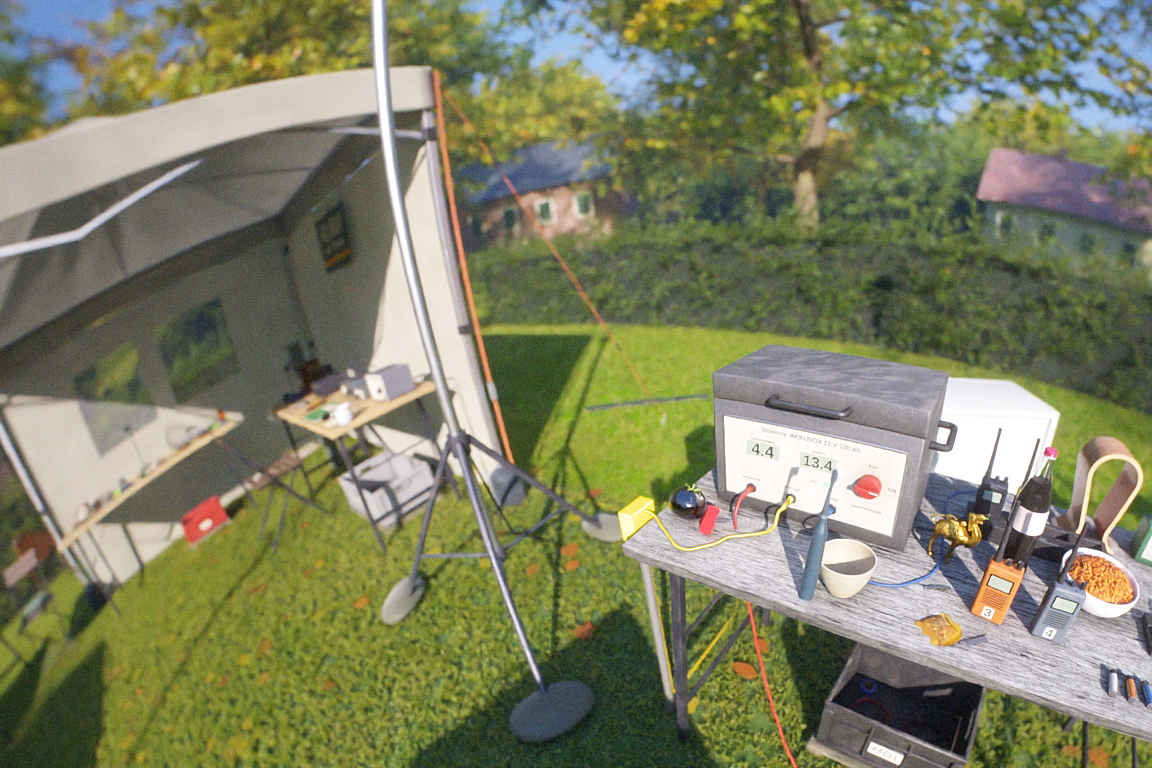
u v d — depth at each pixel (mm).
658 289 5389
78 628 1723
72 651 1533
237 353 2743
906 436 745
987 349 4078
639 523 1021
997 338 4088
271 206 2236
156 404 2191
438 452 2425
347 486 2520
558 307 7009
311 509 2739
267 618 1876
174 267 1905
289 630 1772
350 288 2462
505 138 11237
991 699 1412
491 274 7094
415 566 1765
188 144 601
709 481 1125
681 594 1027
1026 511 689
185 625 1795
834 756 1275
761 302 5161
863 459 808
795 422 846
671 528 978
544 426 3402
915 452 751
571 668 1637
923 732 1291
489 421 2290
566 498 2595
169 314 2038
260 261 2598
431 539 2319
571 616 1844
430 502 1569
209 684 1491
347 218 2078
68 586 2209
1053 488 2419
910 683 1361
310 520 2652
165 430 2331
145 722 1249
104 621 1800
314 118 956
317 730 1390
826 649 1656
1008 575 655
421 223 1787
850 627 735
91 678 1368
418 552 1718
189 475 2641
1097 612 667
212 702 1410
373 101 1107
